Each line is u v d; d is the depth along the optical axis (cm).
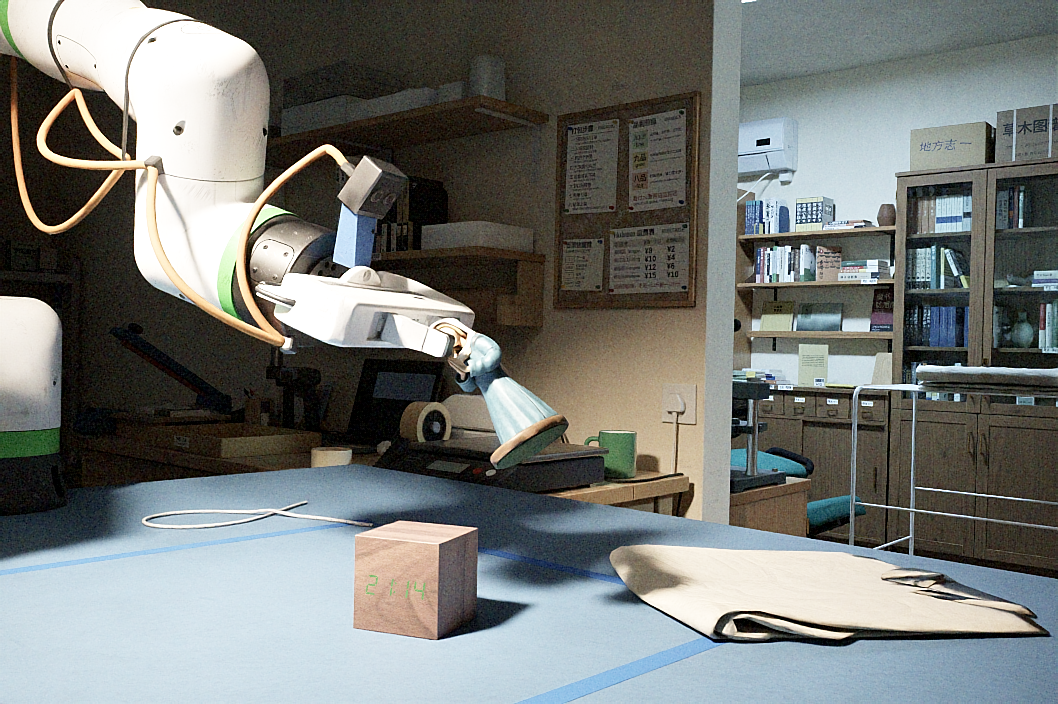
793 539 109.8
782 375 575.5
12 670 61.2
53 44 94.1
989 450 473.4
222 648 66.5
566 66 236.9
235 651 65.9
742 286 575.5
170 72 77.1
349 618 74.4
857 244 553.9
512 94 248.4
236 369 329.7
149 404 367.9
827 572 89.8
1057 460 453.9
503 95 229.1
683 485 207.5
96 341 396.5
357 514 119.3
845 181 558.8
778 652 68.4
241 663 63.5
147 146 80.0
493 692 59.3
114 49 83.2
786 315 577.8
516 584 86.2
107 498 126.9
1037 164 460.1
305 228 80.3
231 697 57.4
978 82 511.9
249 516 116.3
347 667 63.2
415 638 69.7
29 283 417.2
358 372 287.6
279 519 114.8
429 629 69.5
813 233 546.8
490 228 227.5
